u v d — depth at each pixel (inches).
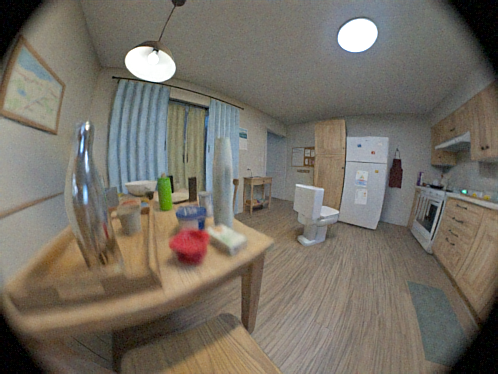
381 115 61.66
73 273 3.56
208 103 69.49
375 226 57.69
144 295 5.44
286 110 98.58
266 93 74.55
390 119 56.55
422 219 30.97
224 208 16.24
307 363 9.79
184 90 57.91
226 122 78.85
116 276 4.49
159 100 48.21
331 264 40.04
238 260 10.84
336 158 83.11
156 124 50.44
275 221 86.45
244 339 9.26
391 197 64.18
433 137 29.89
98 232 4.86
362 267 33.77
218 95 73.53
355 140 64.89
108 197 16.48
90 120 28.75
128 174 45.26
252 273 13.66
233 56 41.54
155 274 6.39
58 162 14.17
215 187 15.74
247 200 101.28
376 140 53.90
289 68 47.31
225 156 15.33
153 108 46.42
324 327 17.13
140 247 9.97
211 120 70.58
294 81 57.55
